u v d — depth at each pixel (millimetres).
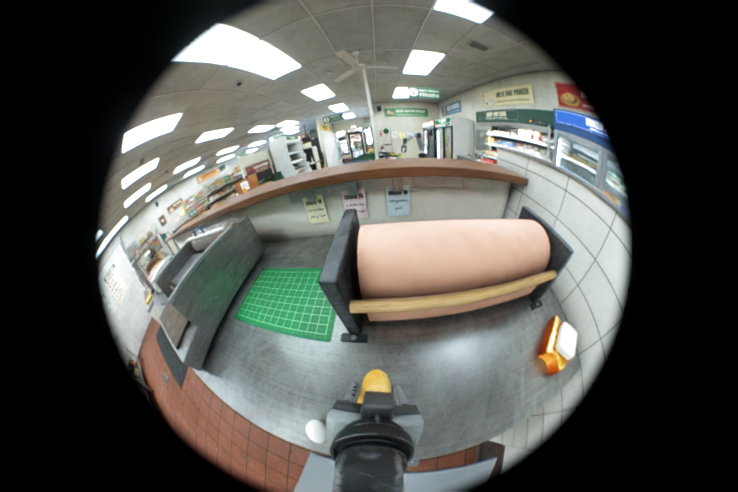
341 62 1325
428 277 234
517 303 261
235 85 859
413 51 953
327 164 7270
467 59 753
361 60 1329
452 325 283
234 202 490
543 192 252
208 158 3636
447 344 252
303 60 1014
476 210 522
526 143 1173
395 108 4538
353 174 399
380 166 410
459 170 355
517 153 319
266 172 3420
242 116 2163
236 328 321
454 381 183
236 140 3808
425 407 157
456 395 158
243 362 239
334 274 198
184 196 3851
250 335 308
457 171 358
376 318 295
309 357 270
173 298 167
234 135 3160
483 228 238
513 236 213
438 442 83
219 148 3444
